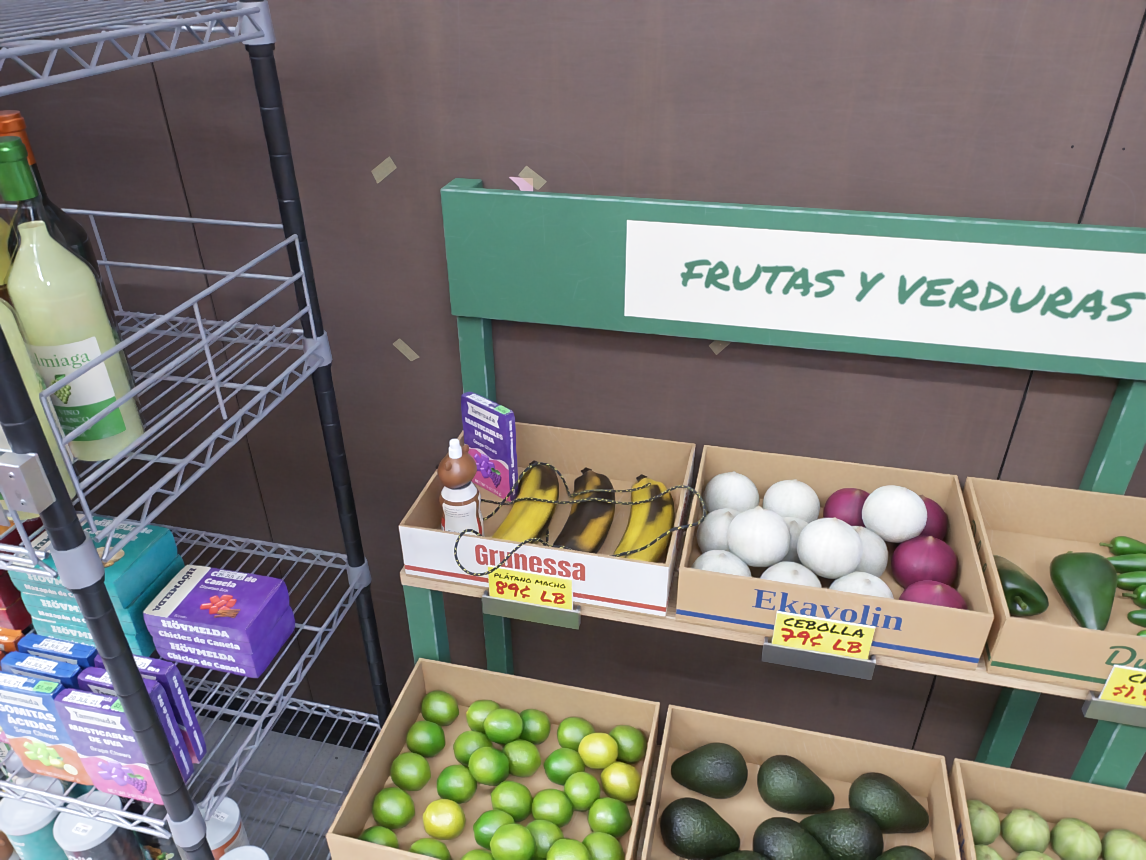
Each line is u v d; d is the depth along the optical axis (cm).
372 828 100.6
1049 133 94.3
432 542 105.8
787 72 97.6
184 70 115.7
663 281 107.9
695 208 102.1
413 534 105.9
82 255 84.8
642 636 150.2
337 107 113.1
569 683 161.5
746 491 115.5
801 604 96.5
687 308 109.0
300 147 117.4
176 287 135.3
